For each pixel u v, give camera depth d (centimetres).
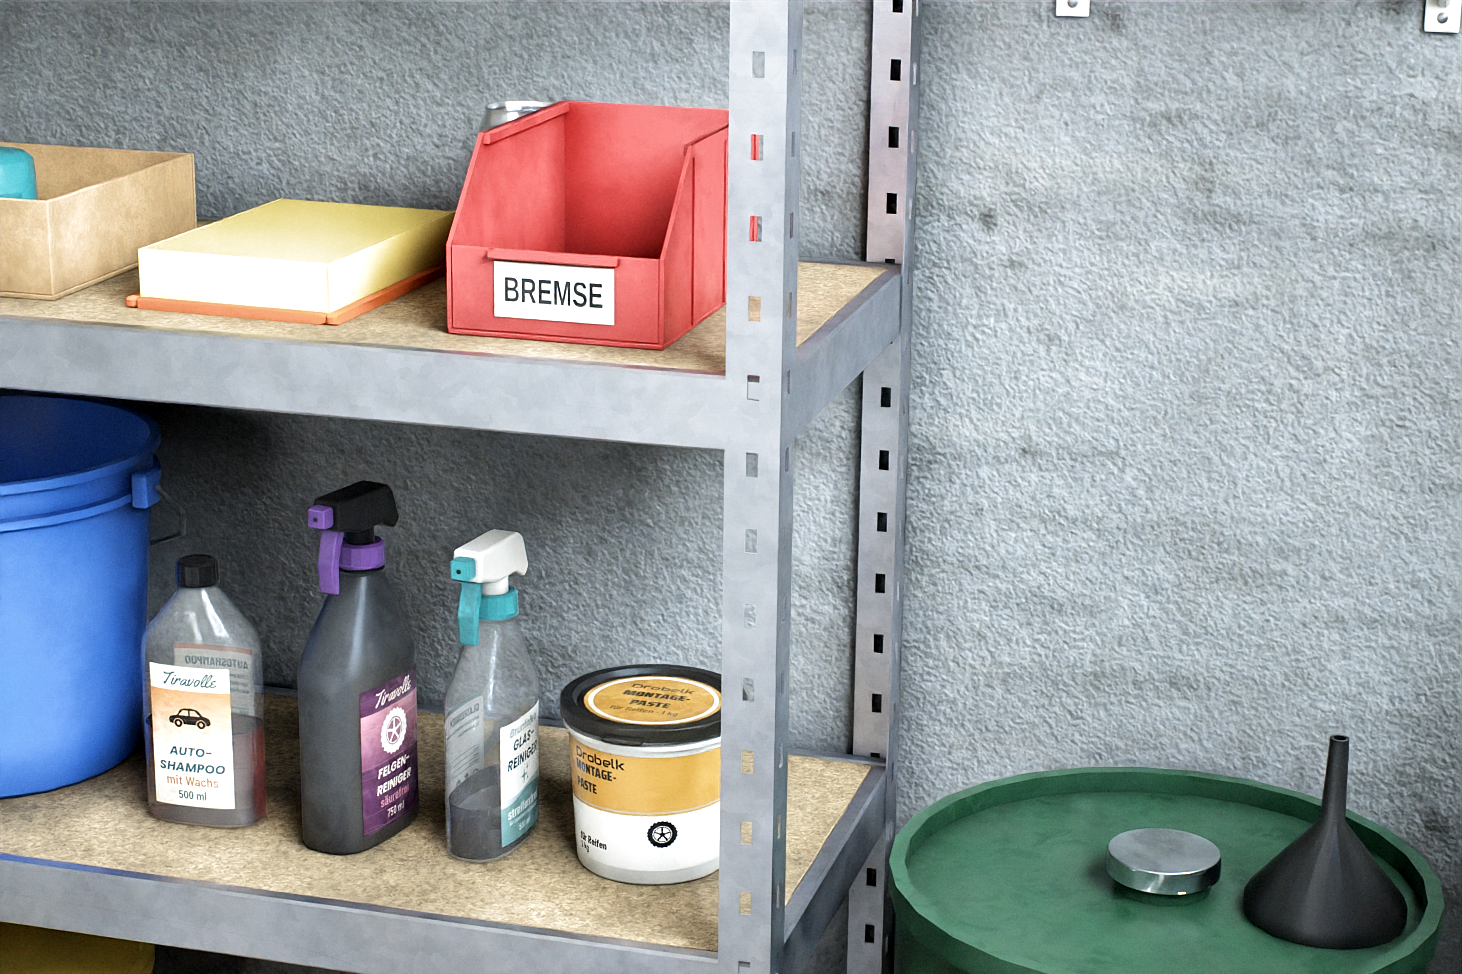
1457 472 196.4
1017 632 209.4
